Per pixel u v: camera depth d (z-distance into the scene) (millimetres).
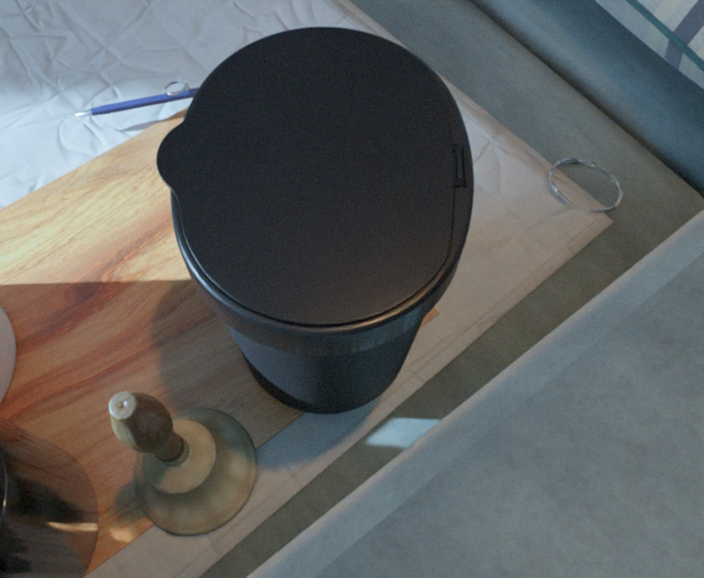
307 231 295
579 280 501
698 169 569
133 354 466
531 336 483
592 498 126
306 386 375
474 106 576
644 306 155
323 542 137
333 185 306
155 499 403
